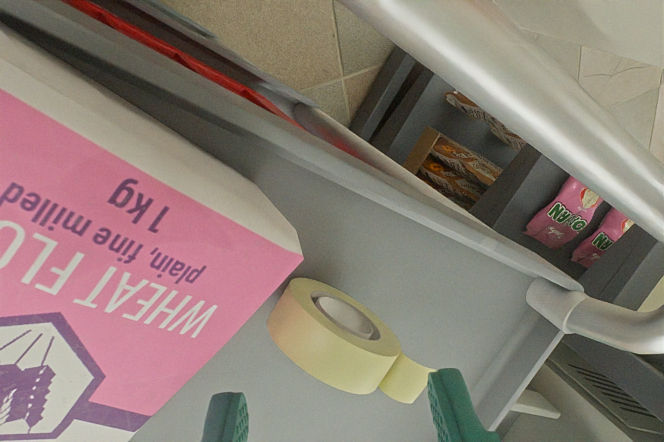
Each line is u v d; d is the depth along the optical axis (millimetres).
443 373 199
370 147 513
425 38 133
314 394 303
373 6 125
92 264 151
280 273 187
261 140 220
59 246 146
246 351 267
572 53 1473
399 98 1290
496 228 933
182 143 187
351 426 331
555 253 1041
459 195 1160
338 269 270
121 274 157
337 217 256
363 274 279
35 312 152
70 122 135
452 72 144
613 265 768
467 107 1133
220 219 163
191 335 183
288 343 227
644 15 298
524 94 152
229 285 177
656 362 903
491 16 138
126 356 177
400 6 125
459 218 276
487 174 1137
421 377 246
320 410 311
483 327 346
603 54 1527
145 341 176
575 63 1495
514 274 336
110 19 445
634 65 1605
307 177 239
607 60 1545
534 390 911
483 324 345
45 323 156
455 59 139
